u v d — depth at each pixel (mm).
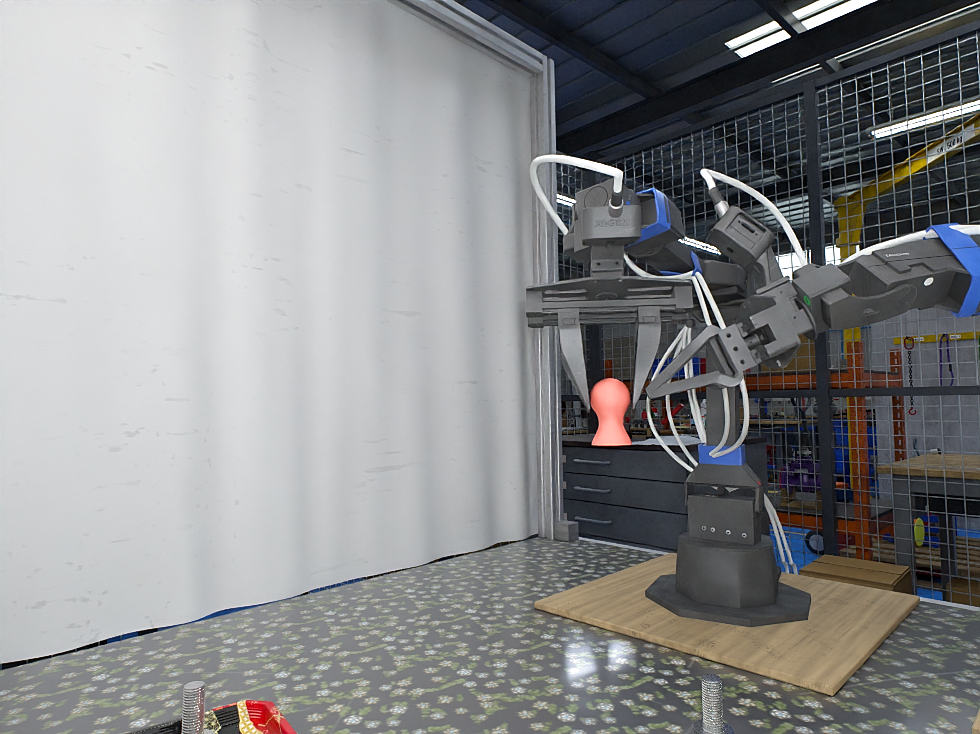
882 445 5580
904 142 5778
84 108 778
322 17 1018
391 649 720
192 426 842
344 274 1020
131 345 802
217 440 876
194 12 879
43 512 720
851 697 588
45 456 724
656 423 7676
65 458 739
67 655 716
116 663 691
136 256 809
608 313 569
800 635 719
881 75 4809
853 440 2251
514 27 4129
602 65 4405
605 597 869
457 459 1178
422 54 1173
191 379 845
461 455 1184
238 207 905
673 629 743
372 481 1041
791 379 2418
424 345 1141
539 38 4258
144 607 797
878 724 539
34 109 733
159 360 818
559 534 1273
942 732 524
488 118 1288
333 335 1003
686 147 6125
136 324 806
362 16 1071
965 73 4800
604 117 5161
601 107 5225
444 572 1046
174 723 492
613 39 4244
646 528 2092
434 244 1170
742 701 583
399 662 683
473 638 750
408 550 1081
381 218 1082
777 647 685
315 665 678
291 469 937
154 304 818
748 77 4316
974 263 491
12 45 722
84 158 776
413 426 1107
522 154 1366
